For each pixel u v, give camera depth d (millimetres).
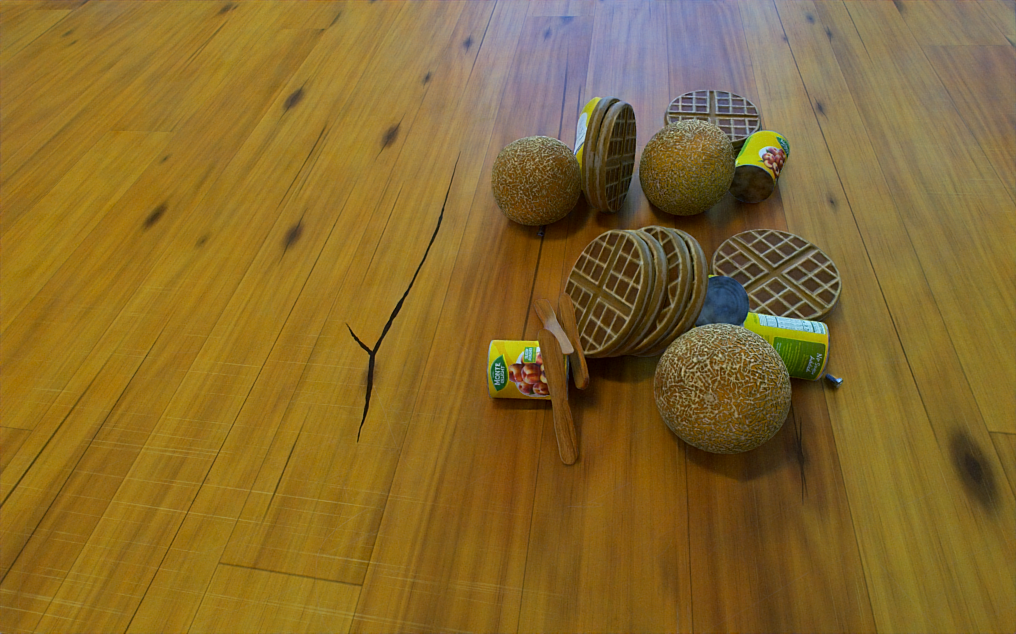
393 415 702
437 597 567
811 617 528
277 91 1234
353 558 598
